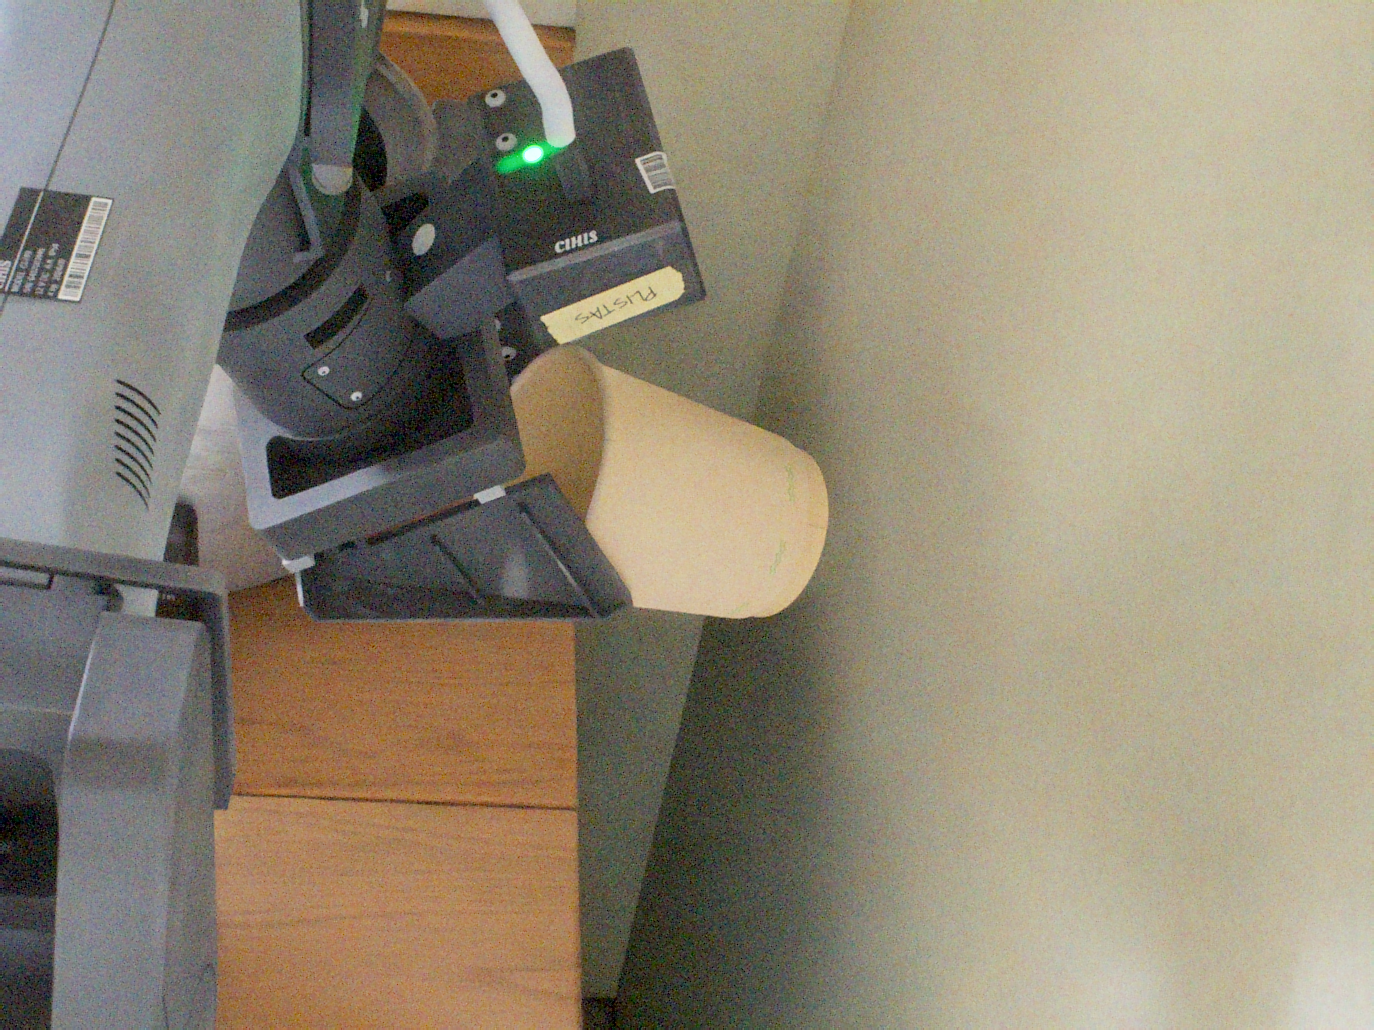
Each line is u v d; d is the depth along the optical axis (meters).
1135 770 0.622
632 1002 1.691
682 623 1.454
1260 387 0.551
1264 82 0.562
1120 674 0.640
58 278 0.327
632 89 0.540
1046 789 0.702
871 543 0.975
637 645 1.469
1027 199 0.768
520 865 0.802
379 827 0.804
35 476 0.295
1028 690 0.728
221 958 0.755
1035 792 0.714
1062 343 0.717
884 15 1.021
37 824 0.308
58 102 0.358
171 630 0.276
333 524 0.553
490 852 0.804
